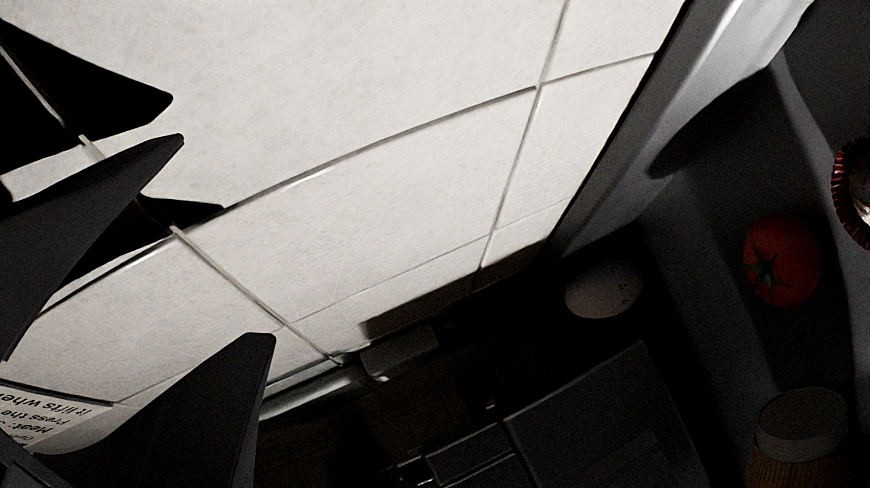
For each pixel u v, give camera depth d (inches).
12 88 2.48
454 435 18.81
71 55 2.70
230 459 4.57
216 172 5.25
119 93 3.41
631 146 9.56
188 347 9.64
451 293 16.76
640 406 16.59
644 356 17.28
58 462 4.42
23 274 2.03
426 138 6.96
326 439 62.79
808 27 6.47
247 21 3.59
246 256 7.47
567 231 14.38
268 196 6.31
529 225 13.77
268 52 4.07
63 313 5.73
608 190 11.27
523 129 8.11
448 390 66.08
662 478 15.59
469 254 13.48
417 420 64.42
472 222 11.21
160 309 7.45
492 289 19.62
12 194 3.36
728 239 11.97
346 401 31.82
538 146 9.08
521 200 11.46
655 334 18.00
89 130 3.51
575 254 16.55
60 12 2.29
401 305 15.04
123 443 4.67
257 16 3.60
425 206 9.16
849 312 8.11
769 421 9.55
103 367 8.17
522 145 8.83
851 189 6.86
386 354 18.14
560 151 9.80
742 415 13.70
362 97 5.42
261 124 4.95
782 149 8.79
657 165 11.09
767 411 10.04
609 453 15.95
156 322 7.78
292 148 5.64
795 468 8.02
